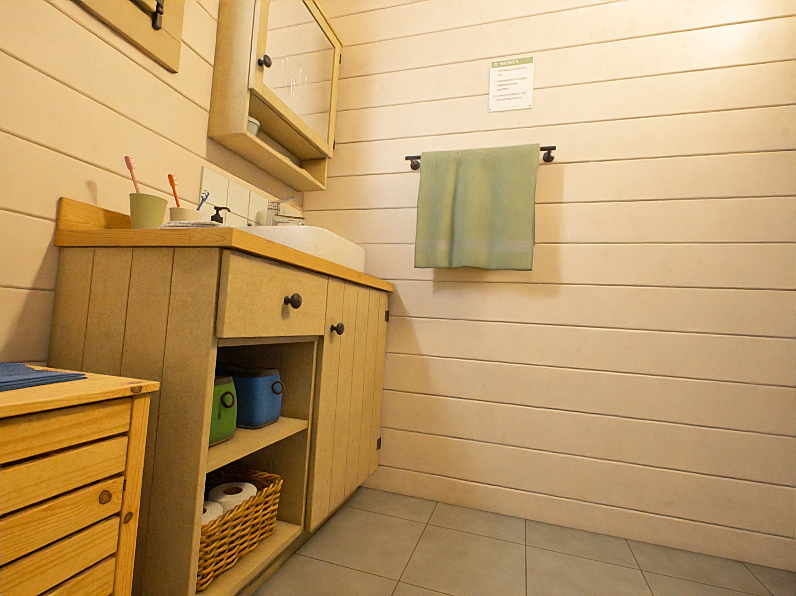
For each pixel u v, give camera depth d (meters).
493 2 1.498
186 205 1.108
